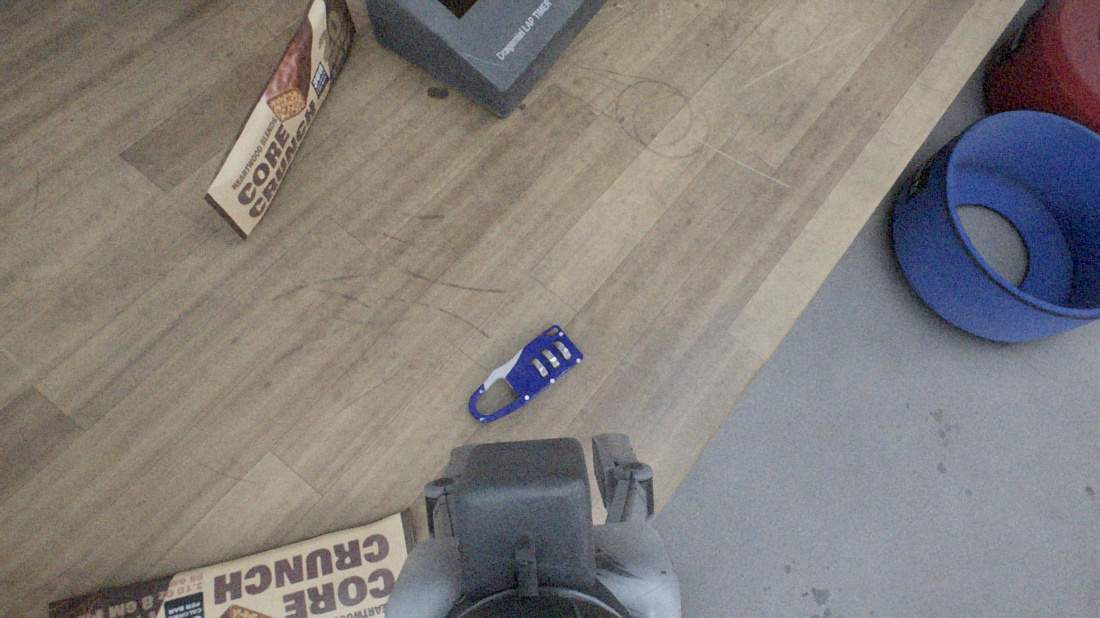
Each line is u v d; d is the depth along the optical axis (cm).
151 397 38.6
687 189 47.7
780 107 51.1
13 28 44.7
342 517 37.9
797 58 52.8
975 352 148.3
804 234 47.8
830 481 134.6
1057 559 135.8
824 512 132.5
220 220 42.4
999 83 166.9
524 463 11.4
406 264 43.1
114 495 36.7
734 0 53.9
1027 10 184.0
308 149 44.8
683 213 47.0
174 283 40.8
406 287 42.7
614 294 44.4
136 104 44.2
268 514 37.4
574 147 47.5
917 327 148.4
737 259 46.4
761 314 45.3
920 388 143.8
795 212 48.3
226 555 36.5
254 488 37.7
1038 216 161.0
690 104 50.0
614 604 11.0
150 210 42.0
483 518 10.5
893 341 146.5
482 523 10.5
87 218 41.3
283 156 41.7
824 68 52.9
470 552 10.6
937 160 142.0
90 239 41.0
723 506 130.2
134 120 43.8
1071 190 154.8
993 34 56.4
